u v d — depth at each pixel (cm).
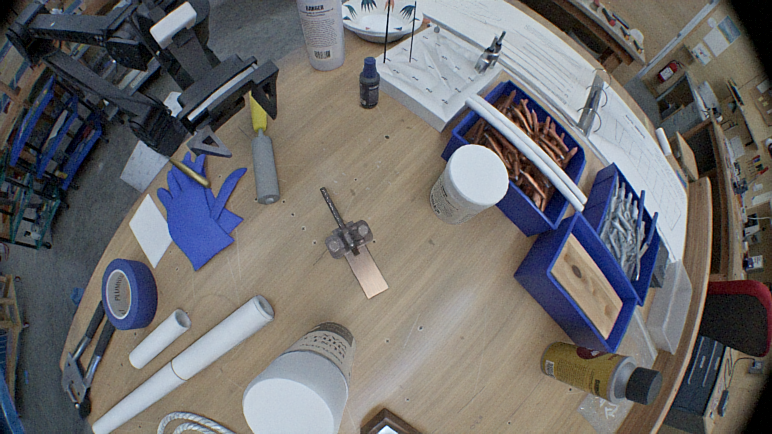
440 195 30.1
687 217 37.3
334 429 11.6
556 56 42.9
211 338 27.3
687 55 89.5
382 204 35.2
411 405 29.4
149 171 52.4
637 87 175.6
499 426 28.3
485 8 45.7
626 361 16.4
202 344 27.0
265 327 31.3
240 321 27.9
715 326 28.3
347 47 42.1
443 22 42.7
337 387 14.4
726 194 51.6
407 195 35.6
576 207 27.8
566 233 26.2
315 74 40.3
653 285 31.2
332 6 27.2
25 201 72.3
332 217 34.7
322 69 39.8
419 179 36.2
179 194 33.8
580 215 26.7
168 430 25.9
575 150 32.3
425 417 28.9
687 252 33.6
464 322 32.0
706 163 98.1
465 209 27.8
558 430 27.4
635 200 31.6
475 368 30.6
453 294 32.8
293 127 37.7
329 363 16.5
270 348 30.7
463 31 42.3
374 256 33.7
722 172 57.0
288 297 32.3
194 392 28.3
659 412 18.8
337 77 40.2
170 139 49.9
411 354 31.0
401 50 38.2
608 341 25.0
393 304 32.4
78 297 107.6
